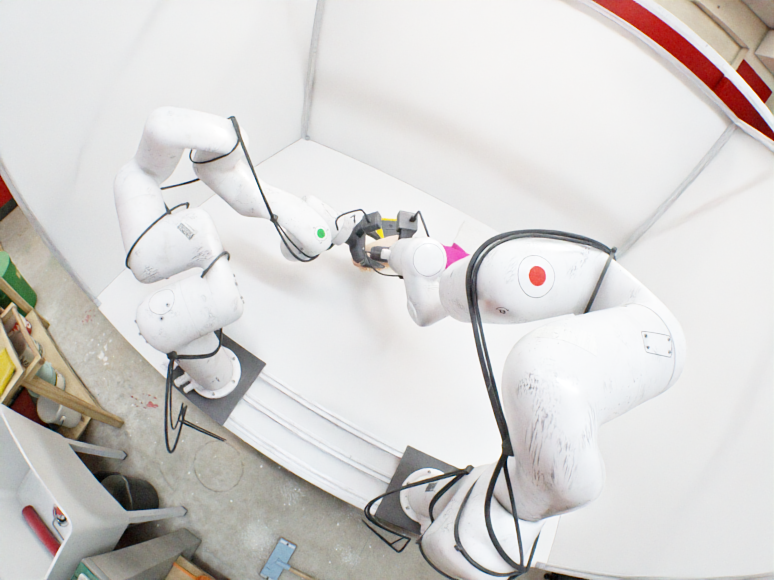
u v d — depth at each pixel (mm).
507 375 180
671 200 746
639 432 538
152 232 355
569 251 254
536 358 163
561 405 144
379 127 1093
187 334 378
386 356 773
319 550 1040
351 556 1056
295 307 784
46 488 311
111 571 341
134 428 1077
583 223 999
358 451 619
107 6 261
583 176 883
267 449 552
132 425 1081
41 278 1238
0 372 403
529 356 168
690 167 655
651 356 160
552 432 143
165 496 961
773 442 207
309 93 1079
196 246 392
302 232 559
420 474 588
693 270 578
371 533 1143
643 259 830
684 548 255
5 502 288
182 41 482
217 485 1082
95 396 1070
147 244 349
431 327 858
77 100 333
